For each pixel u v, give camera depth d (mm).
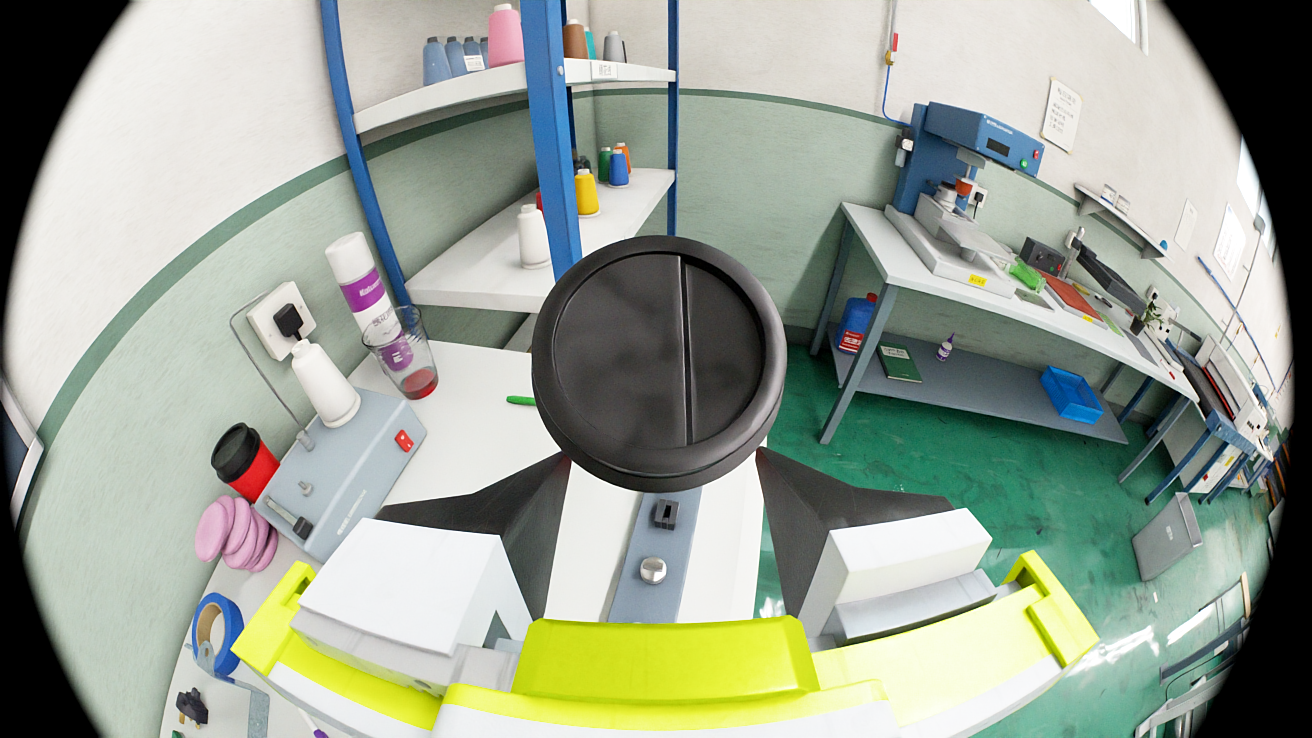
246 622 242
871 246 1031
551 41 302
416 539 67
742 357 114
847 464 1405
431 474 423
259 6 138
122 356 147
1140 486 1013
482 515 79
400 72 467
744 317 118
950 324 1592
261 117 258
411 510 78
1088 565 855
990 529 1114
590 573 345
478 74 339
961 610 53
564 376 109
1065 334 772
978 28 631
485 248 725
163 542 197
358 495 341
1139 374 1164
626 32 1080
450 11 493
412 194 624
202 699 137
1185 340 770
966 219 929
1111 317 897
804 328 1870
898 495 79
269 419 406
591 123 1358
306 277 440
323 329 496
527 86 343
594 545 366
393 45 418
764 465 118
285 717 181
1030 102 728
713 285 121
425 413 494
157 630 139
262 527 303
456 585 57
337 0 255
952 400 1365
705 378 112
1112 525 934
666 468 100
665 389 108
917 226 1094
